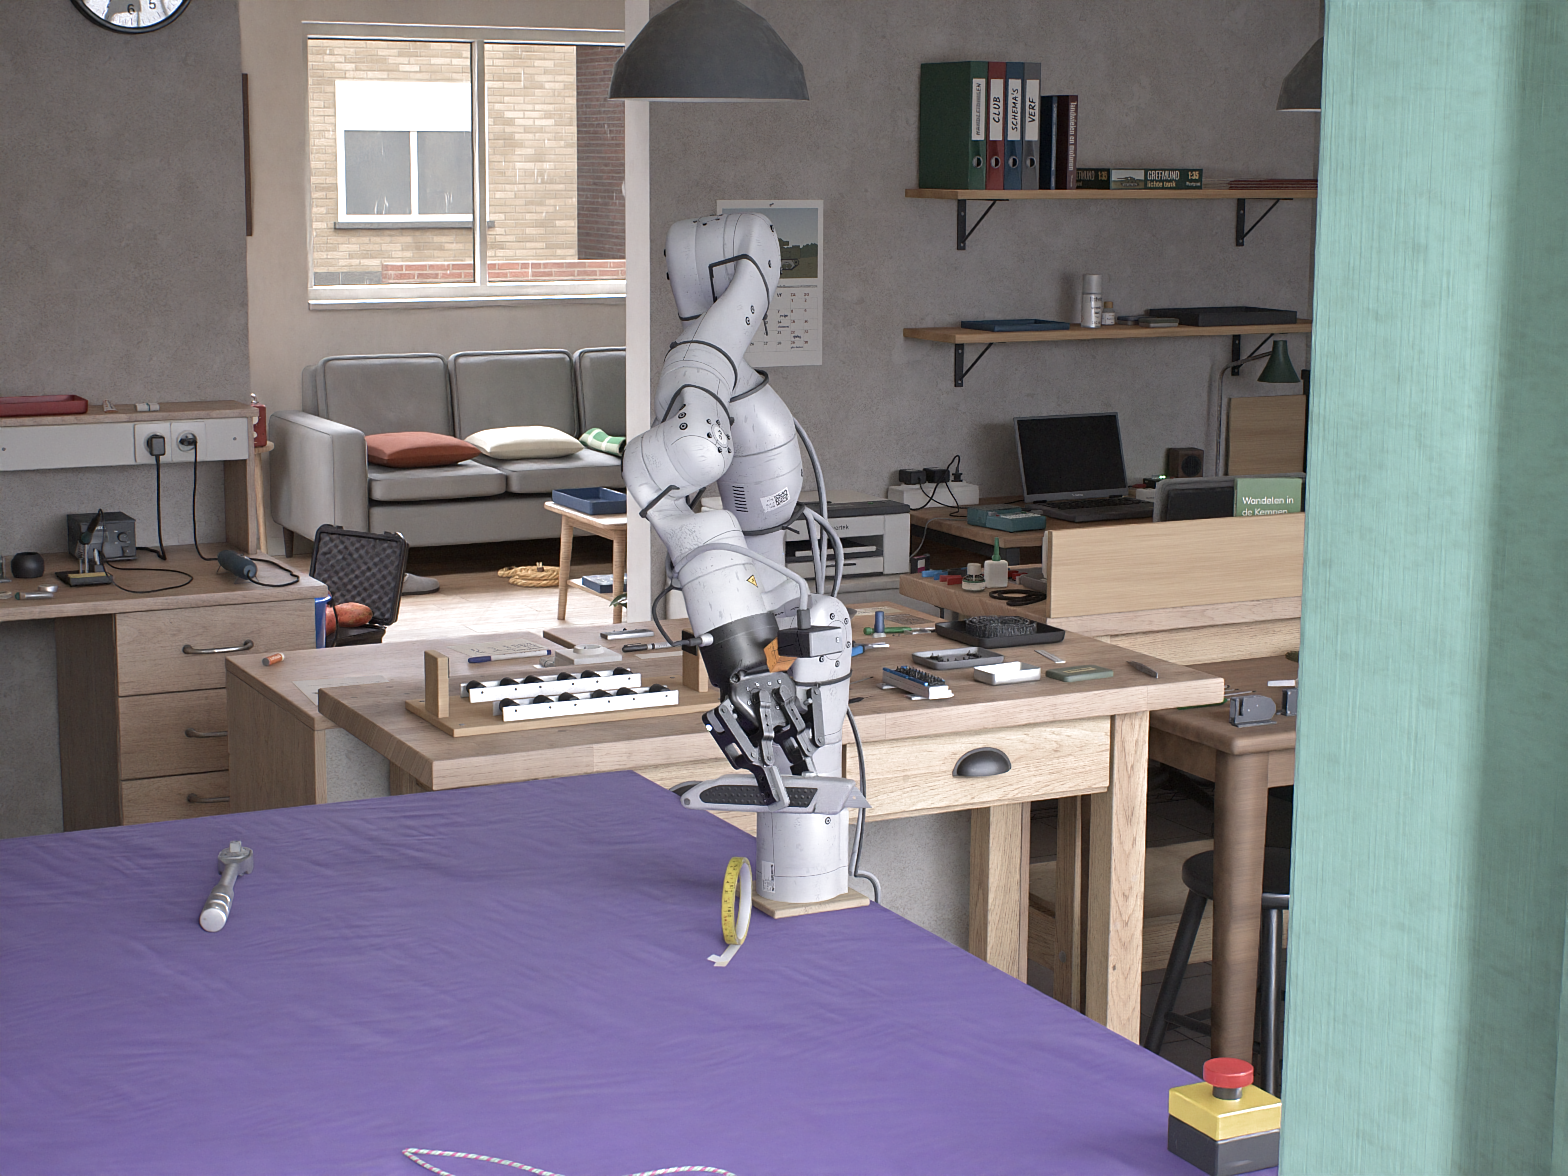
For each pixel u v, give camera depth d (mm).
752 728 2309
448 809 3178
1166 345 7096
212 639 5322
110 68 5697
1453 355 1259
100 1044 2340
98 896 2800
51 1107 2186
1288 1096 1419
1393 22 1281
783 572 2270
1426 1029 1312
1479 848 1267
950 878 4498
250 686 4246
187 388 5883
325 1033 2373
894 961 2595
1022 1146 2115
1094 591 4542
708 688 3848
